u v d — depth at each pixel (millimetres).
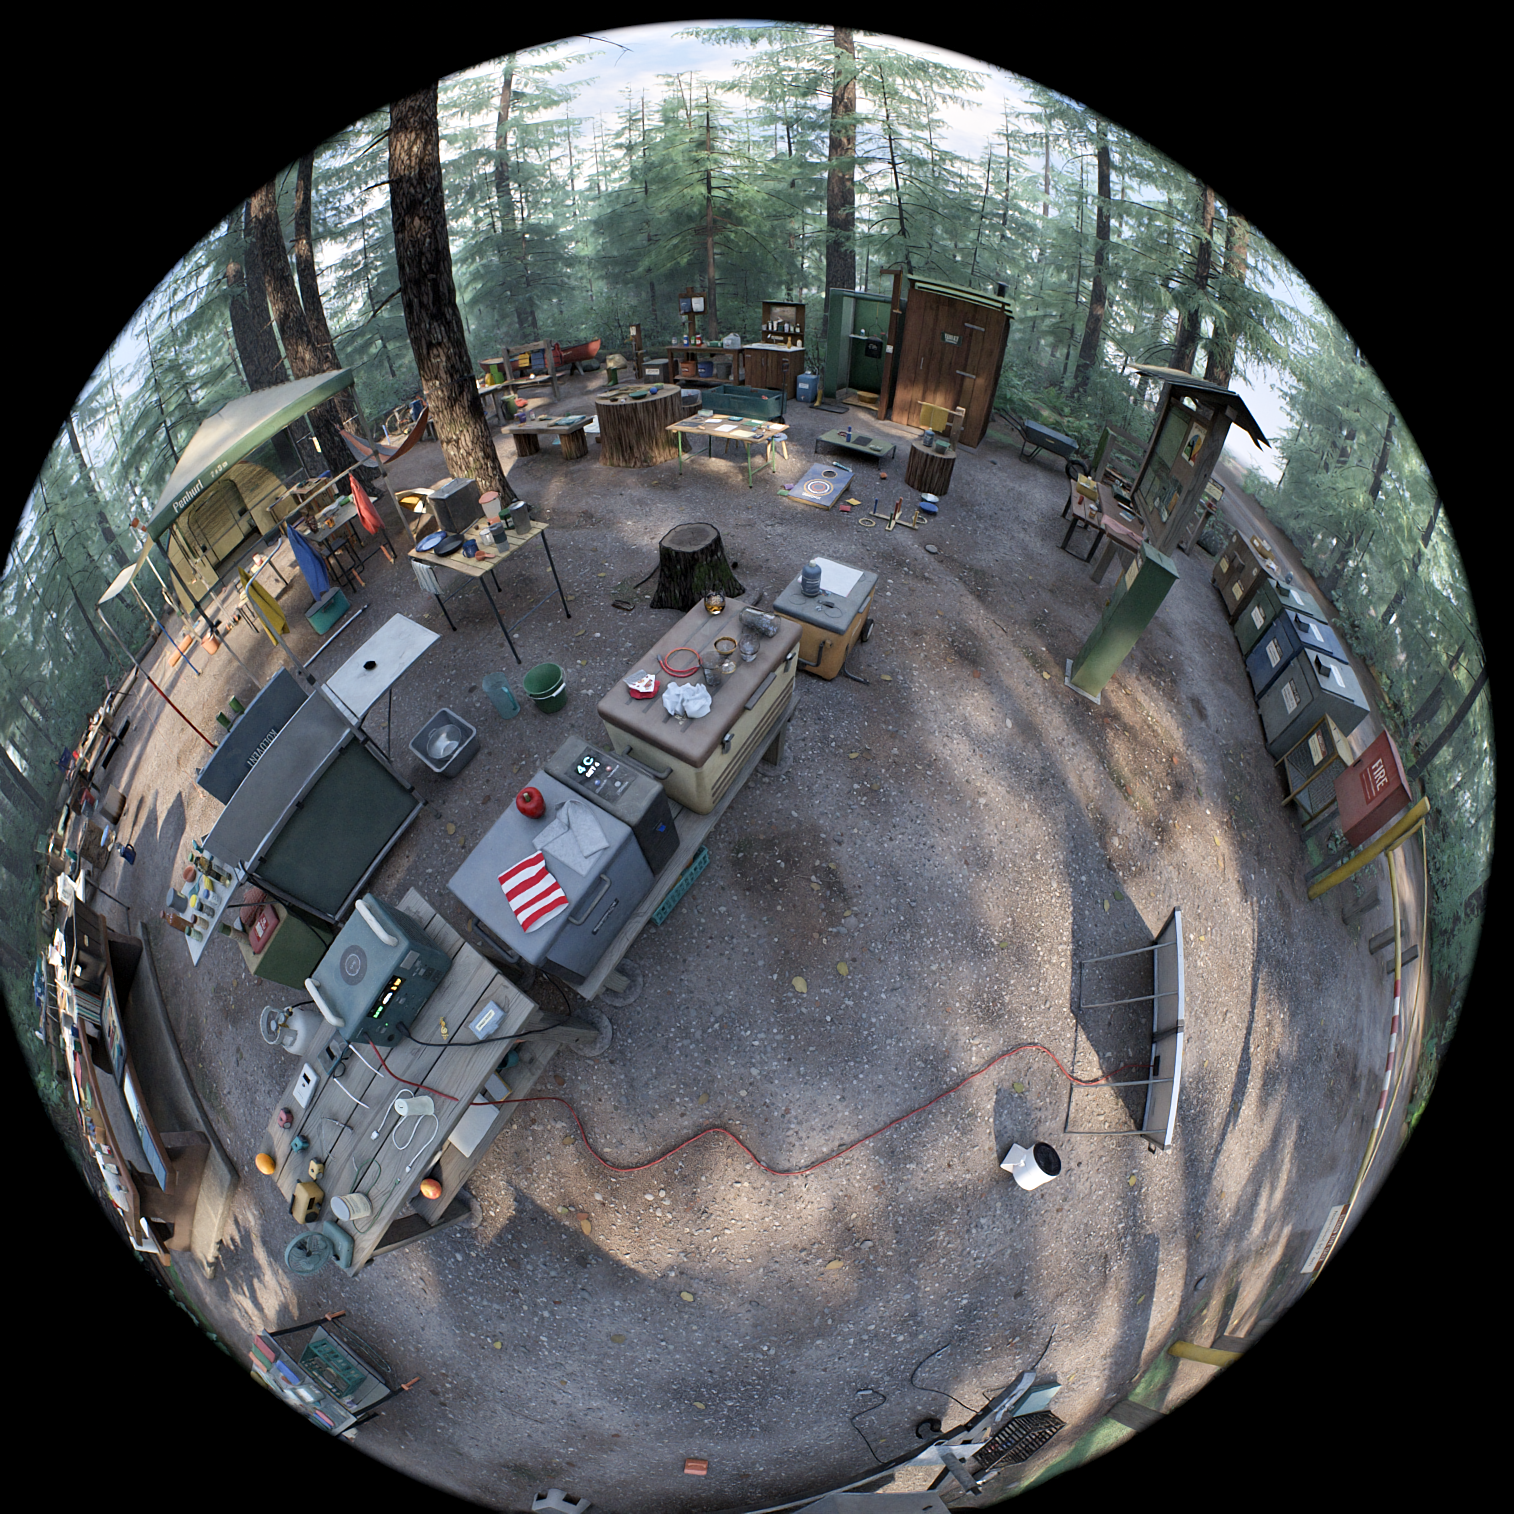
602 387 6647
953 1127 1467
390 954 883
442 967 1041
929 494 3843
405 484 4947
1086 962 1737
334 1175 706
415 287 1462
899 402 4933
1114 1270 862
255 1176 1000
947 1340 872
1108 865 2004
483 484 3183
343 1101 844
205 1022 1431
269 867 1336
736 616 1718
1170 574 1671
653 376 6227
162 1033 1194
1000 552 3438
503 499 3431
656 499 3803
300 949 1620
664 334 8244
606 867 1232
